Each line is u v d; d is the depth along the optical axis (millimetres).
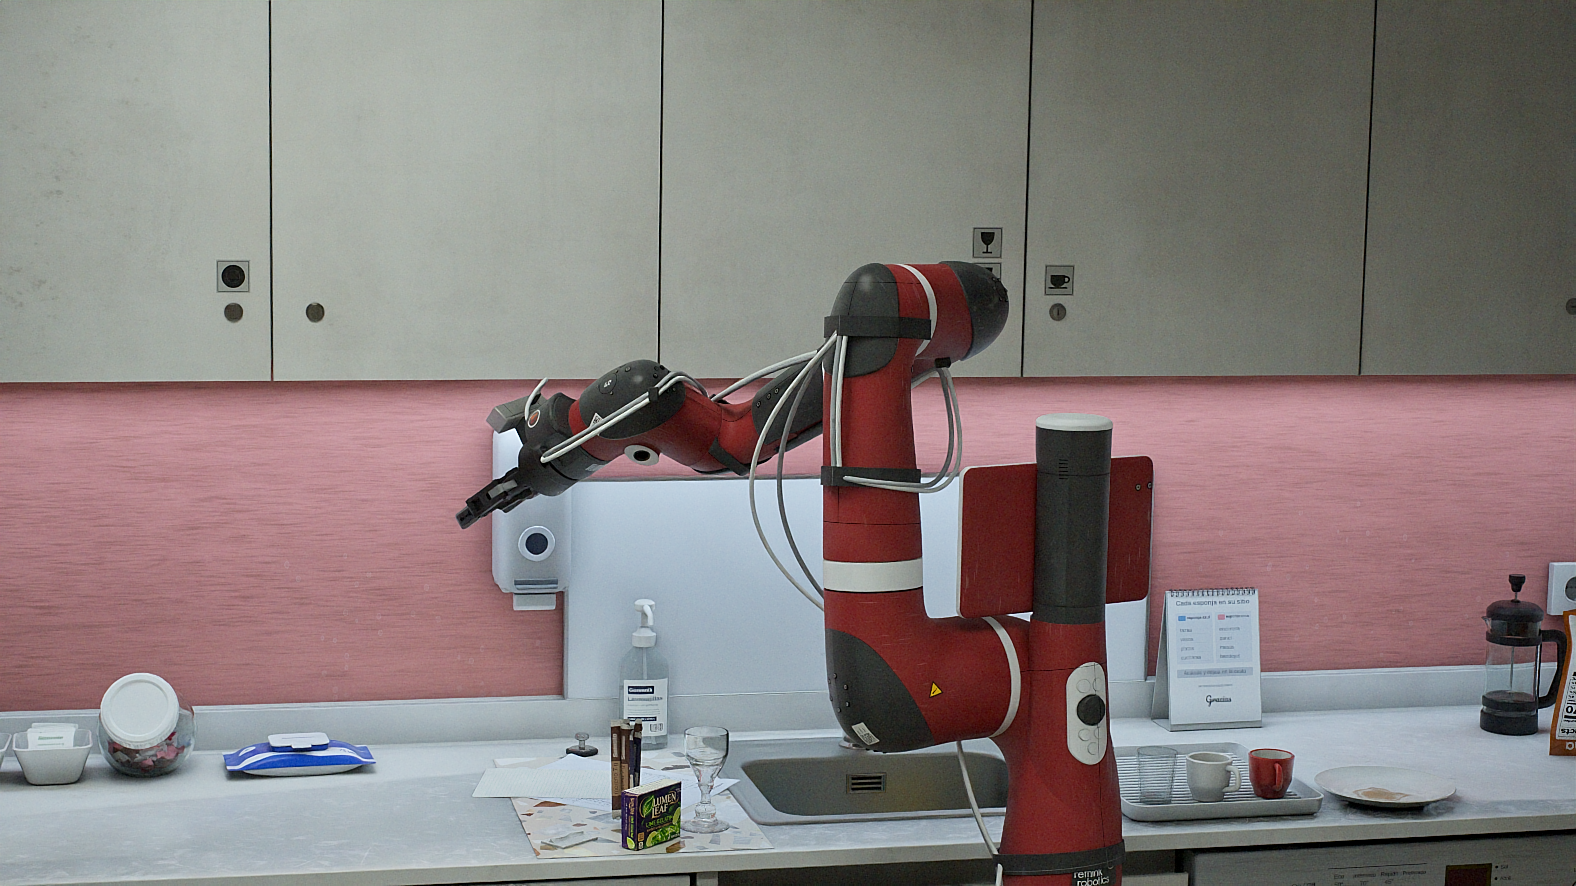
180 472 3630
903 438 2733
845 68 3427
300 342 3320
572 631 3766
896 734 2752
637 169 3385
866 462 2725
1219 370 3598
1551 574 4106
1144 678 3969
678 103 3385
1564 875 3506
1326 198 3599
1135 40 3509
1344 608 4045
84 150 3231
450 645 3746
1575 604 4114
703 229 3414
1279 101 3565
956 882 3372
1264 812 3432
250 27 3255
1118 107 3516
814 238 3448
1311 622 4036
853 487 2730
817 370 2979
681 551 3786
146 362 3281
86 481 3604
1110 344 3558
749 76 3401
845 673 2749
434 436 3701
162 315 3278
